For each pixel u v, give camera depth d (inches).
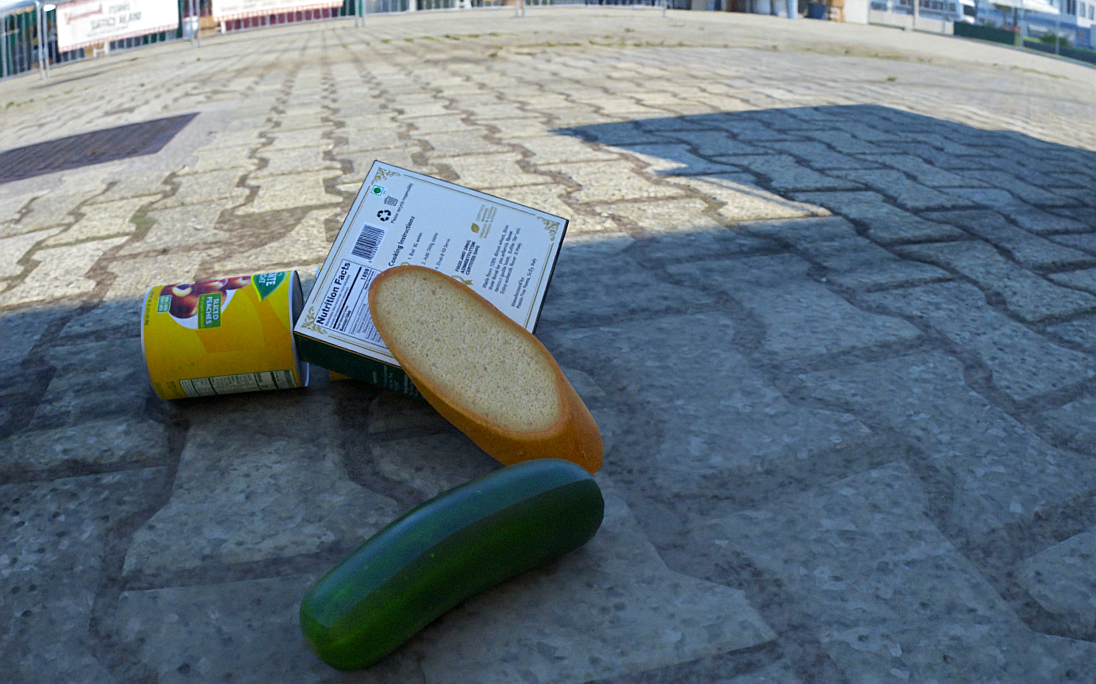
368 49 165.14
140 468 16.84
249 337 18.16
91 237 35.16
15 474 16.17
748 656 11.92
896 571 13.35
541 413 16.21
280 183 42.80
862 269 28.45
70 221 38.53
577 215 34.85
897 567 13.45
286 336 18.33
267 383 18.96
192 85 117.94
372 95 80.15
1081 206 41.22
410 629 11.41
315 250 31.12
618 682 11.56
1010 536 14.00
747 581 13.64
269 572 13.83
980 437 17.38
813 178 42.47
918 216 36.47
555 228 19.30
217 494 15.83
